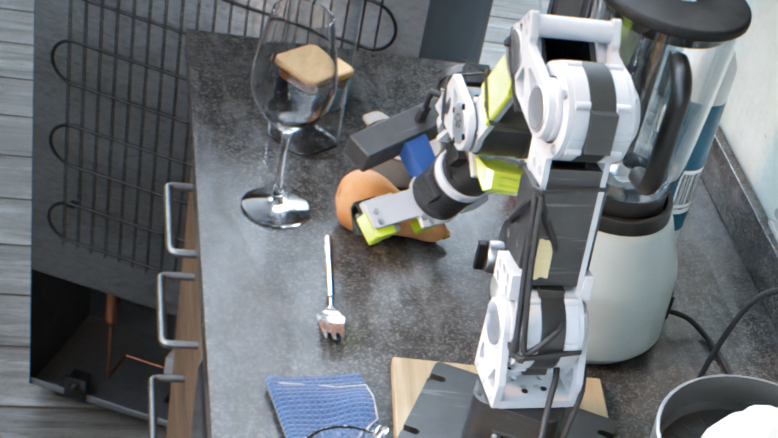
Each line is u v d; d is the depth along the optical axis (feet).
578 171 3.827
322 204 5.064
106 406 7.978
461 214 5.262
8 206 9.173
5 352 8.211
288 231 4.892
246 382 4.284
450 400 4.361
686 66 4.065
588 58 3.904
